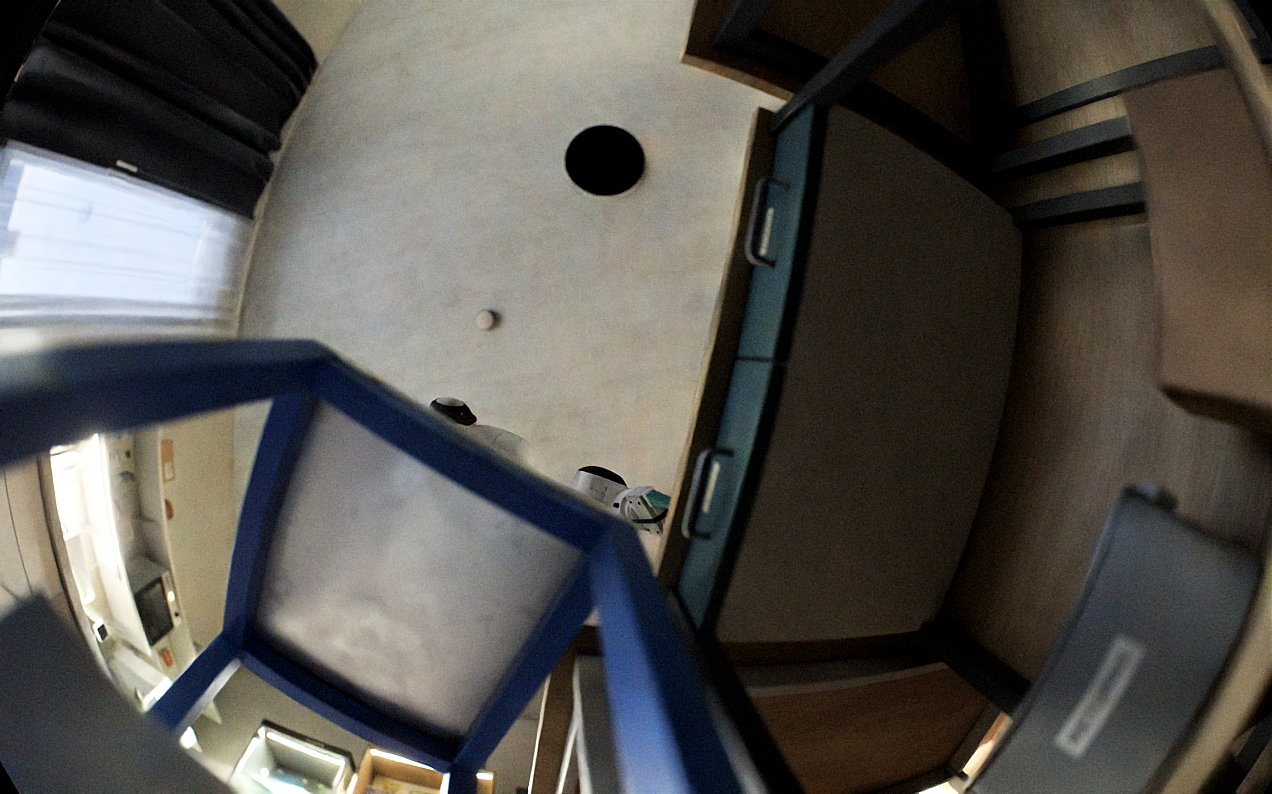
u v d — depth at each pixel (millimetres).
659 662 218
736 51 437
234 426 1951
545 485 416
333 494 392
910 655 604
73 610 390
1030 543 436
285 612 394
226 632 347
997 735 1977
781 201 462
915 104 496
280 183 1809
